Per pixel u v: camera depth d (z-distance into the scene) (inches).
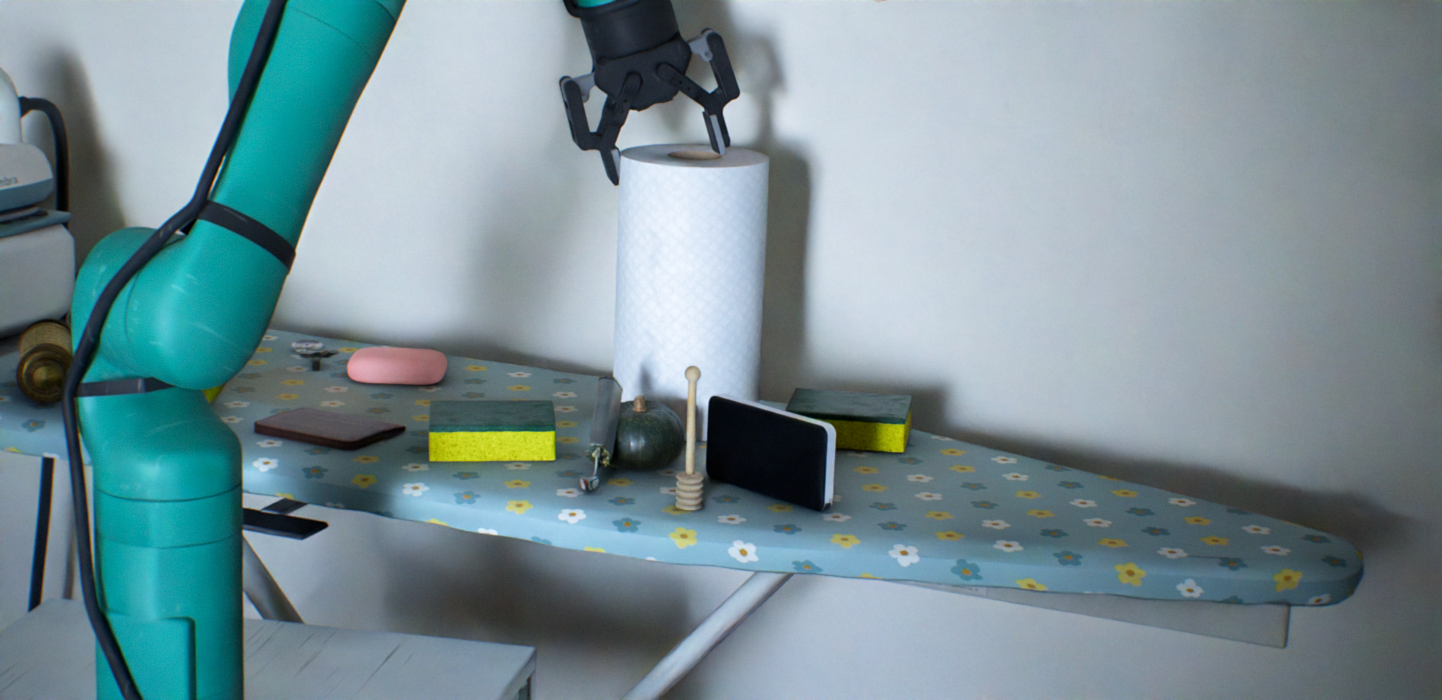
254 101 59.09
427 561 97.02
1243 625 69.96
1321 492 82.61
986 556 70.03
